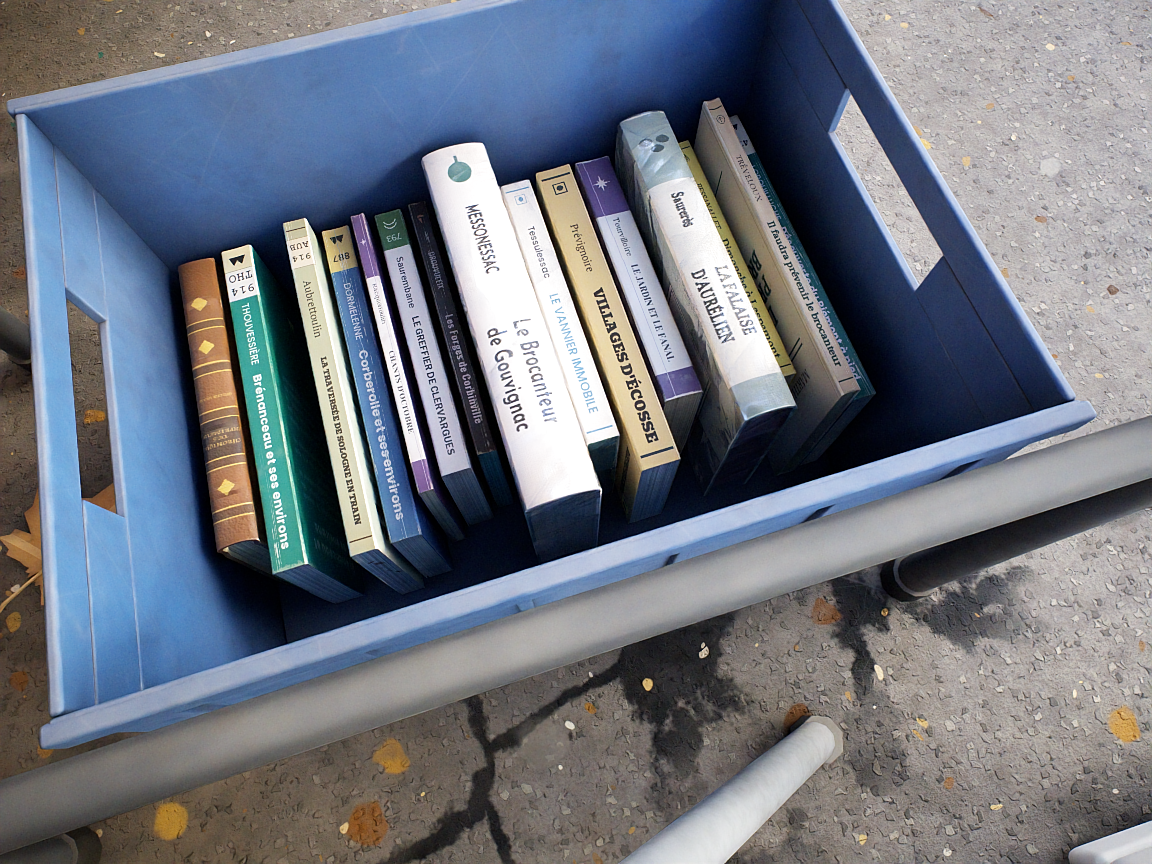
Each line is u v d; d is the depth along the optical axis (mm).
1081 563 495
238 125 384
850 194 393
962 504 194
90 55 664
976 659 473
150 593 327
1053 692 466
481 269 397
